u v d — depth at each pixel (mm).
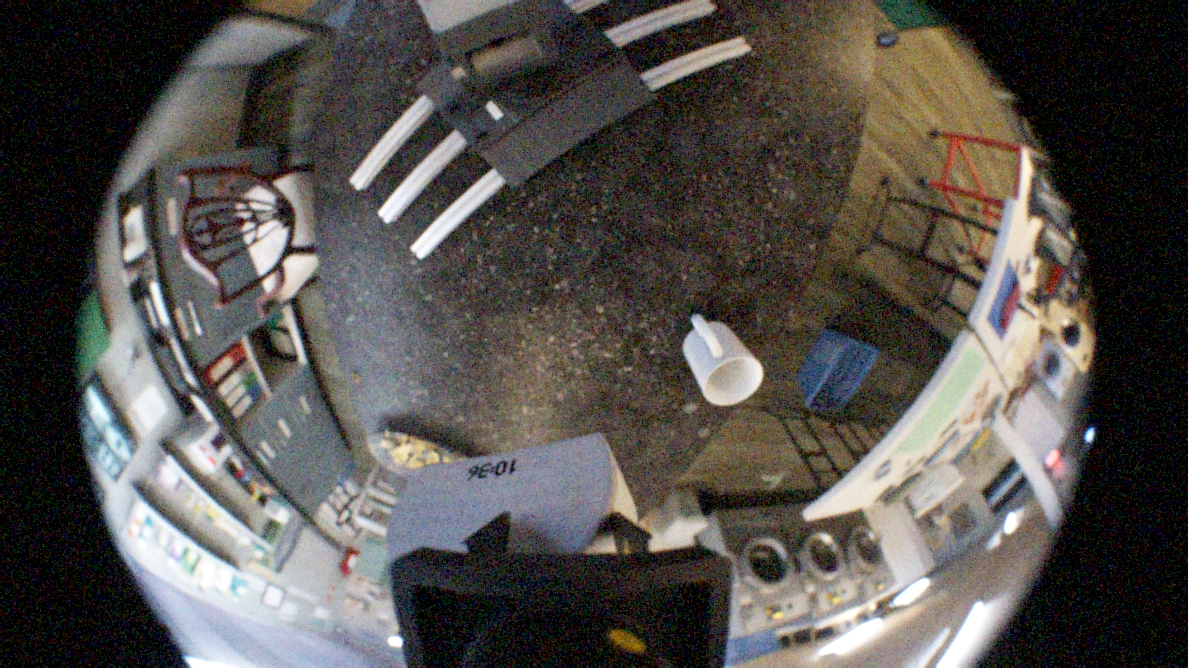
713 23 158
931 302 1161
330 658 1123
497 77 122
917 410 670
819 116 211
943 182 601
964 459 1086
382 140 229
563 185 295
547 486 183
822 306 1325
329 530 2119
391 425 537
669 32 175
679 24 166
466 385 466
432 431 540
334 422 1878
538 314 391
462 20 69
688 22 163
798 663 1736
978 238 814
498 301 380
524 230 326
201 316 563
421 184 270
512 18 76
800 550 1776
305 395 1452
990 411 722
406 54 175
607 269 355
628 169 283
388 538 164
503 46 100
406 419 522
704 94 223
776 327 397
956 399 636
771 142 247
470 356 432
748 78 201
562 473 190
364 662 1532
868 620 2097
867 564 1538
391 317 391
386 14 122
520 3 67
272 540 1175
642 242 334
